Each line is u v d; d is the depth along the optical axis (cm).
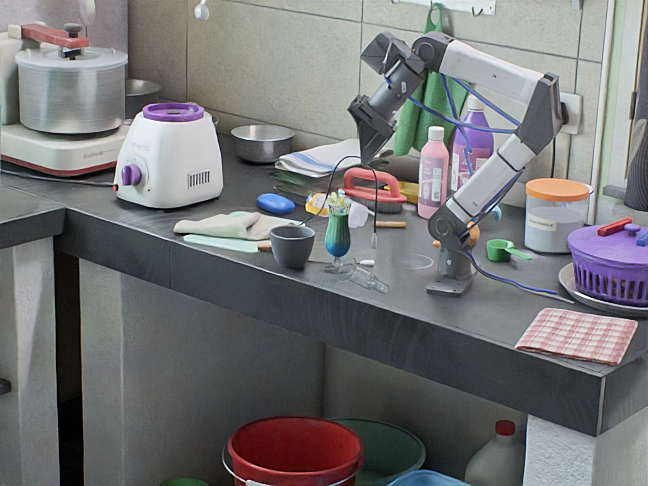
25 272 317.9
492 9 323.2
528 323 259.4
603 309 266.2
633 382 246.7
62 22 384.5
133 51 403.6
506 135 328.3
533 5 316.4
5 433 331.5
